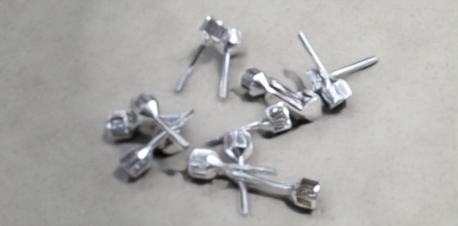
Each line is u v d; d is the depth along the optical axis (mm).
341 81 424
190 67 436
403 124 424
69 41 459
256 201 395
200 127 422
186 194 397
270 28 466
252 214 391
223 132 414
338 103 421
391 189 399
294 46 457
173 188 400
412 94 436
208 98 434
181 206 393
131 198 396
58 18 470
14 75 444
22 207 393
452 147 415
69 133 420
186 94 436
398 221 388
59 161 409
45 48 456
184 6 476
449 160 410
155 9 475
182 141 391
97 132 420
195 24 468
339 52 455
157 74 444
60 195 397
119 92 437
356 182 402
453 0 480
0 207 393
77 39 460
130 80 442
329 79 425
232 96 435
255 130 421
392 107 431
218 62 450
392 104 432
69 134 420
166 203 394
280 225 387
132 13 473
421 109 430
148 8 475
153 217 390
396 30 465
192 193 398
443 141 417
